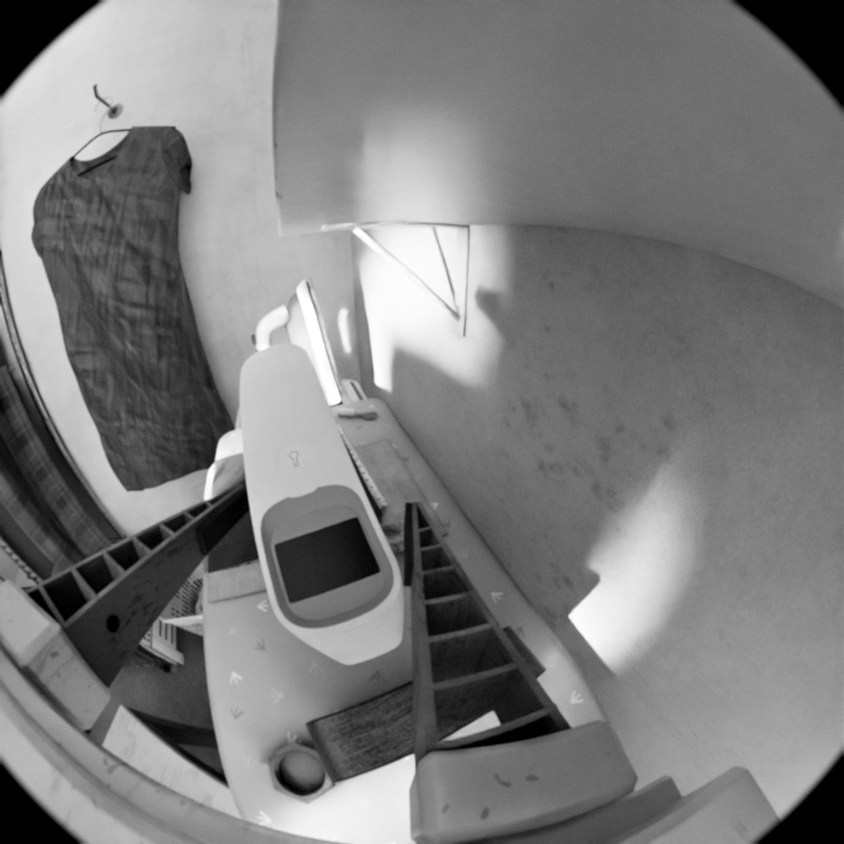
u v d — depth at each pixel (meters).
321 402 0.117
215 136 0.390
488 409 0.334
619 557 0.194
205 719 0.556
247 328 0.712
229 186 0.489
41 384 0.426
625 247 0.136
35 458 0.358
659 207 0.057
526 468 0.293
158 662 0.627
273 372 0.128
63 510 0.443
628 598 0.186
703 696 0.100
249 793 0.097
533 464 0.281
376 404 0.611
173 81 0.224
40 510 0.338
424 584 0.061
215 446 0.775
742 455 0.100
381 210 0.159
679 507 0.142
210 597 0.254
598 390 0.192
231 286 0.634
